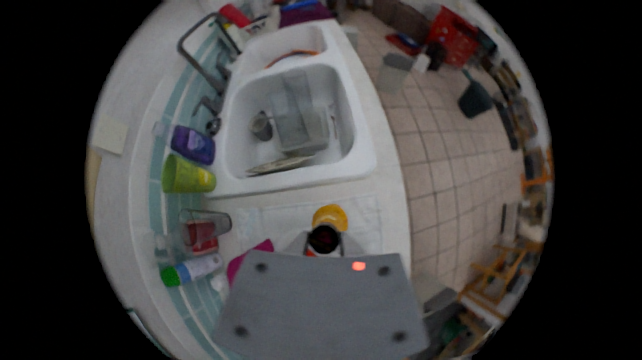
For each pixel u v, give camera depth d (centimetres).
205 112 42.7
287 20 53.8
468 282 81.0
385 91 133.0
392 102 131.7
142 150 16.6
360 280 6.3
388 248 30.5
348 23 170.2
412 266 103.3
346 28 118.6
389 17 135.2
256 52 56.8
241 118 48.3
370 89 37.9
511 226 58.7
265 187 34.8
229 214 37.0
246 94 46.9
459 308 72.2
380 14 148.6
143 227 14.7
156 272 13.5
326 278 6.5
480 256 84.8
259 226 35.2
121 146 8.9
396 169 33.4
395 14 119.8
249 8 54.9
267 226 34.0
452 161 113.1
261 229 34.9
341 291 5.8
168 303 11.5
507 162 92.2
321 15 50.9
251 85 44.4
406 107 128.9
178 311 12.9
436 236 104.5
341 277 6.5
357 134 34.1
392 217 31.7
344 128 45.9
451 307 77.7
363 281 6.2
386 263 7.1
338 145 52.8
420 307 64.1
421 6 120.2
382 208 32.4
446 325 64.7
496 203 91.2
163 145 24.4
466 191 105.2
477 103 83.6
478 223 95.1
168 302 11.7
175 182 21.4
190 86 32.1
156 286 11.1
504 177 91.7
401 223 31.1
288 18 54.7
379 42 151.6
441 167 114.4
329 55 40.2
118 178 8.6
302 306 5.0
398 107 130.0
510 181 86.5
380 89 133.0
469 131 113.6
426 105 126.4
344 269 7.0
